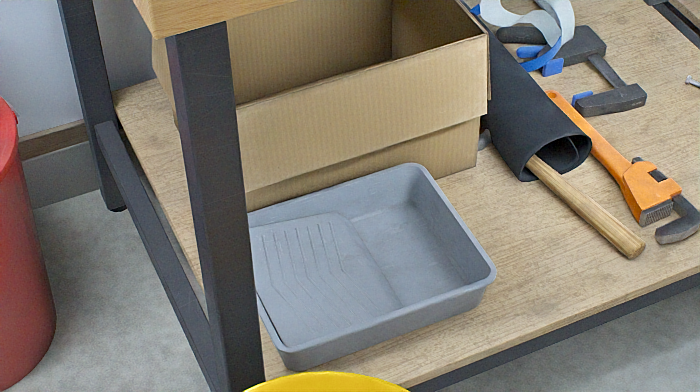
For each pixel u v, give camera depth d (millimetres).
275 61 1779
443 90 1549
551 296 1527
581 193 1626
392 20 1825
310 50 1794
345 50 1825
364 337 1446
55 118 1877
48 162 1909
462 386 1694
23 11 1725
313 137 1500
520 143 1663
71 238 1915
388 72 1496
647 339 1749
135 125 1779
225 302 1192
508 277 1551
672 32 1925
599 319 1551
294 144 1493
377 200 1625
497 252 1583
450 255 1575
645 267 1560
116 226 1933
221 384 1330
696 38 1942
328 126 1501
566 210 1638
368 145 1544
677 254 1576
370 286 1504
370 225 1619
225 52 982
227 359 1255
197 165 1053
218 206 1098
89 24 1688
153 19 874
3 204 1511
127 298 1822
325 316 1454
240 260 1160
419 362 1455
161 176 1699
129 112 1801
